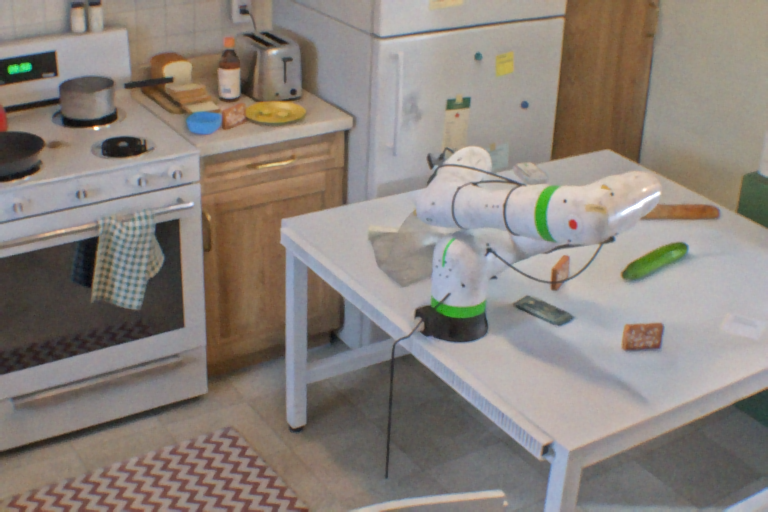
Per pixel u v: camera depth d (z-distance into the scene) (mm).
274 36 3706
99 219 3092
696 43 4072
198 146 3284
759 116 3888
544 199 2343
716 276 3010
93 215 3142
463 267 2566
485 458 3446
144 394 3494
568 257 2940
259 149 3454
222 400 3683
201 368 3578
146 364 3439
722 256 3126
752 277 3012
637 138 4407
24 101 3482
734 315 2808
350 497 3249
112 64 3596
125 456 3376
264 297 3696
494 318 2760
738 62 3916
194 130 3348
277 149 3492
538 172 3570
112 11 3618
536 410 2398
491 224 2481
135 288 3228
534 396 2447
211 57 3877
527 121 3822
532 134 3860
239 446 3446
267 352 3880
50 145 3247
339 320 3917
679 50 4155
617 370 2555
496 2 3539
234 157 3416
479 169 2469
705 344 2673
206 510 3155
